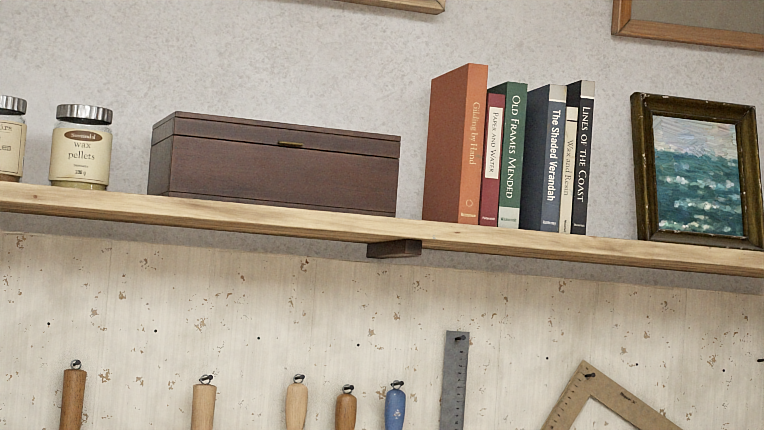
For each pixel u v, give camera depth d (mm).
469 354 2219
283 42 2205
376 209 2029
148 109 2149
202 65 2172
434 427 2199
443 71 2269
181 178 1953
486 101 2088
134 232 2135
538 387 2245
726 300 2334
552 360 2253
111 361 2081
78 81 2125
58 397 2060
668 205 2298
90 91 2129
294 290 2154
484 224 2072
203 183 1961
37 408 2052
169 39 2162
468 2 2285
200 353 2114
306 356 2155
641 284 2298
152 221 2060
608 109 2338
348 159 2021
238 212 1950
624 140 2342
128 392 2085
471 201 2072
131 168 2139
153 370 2096
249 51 2192
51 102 2114
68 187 1895
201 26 2175
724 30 2377
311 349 2157
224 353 2123
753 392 2338
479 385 2221
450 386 2202
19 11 2109
